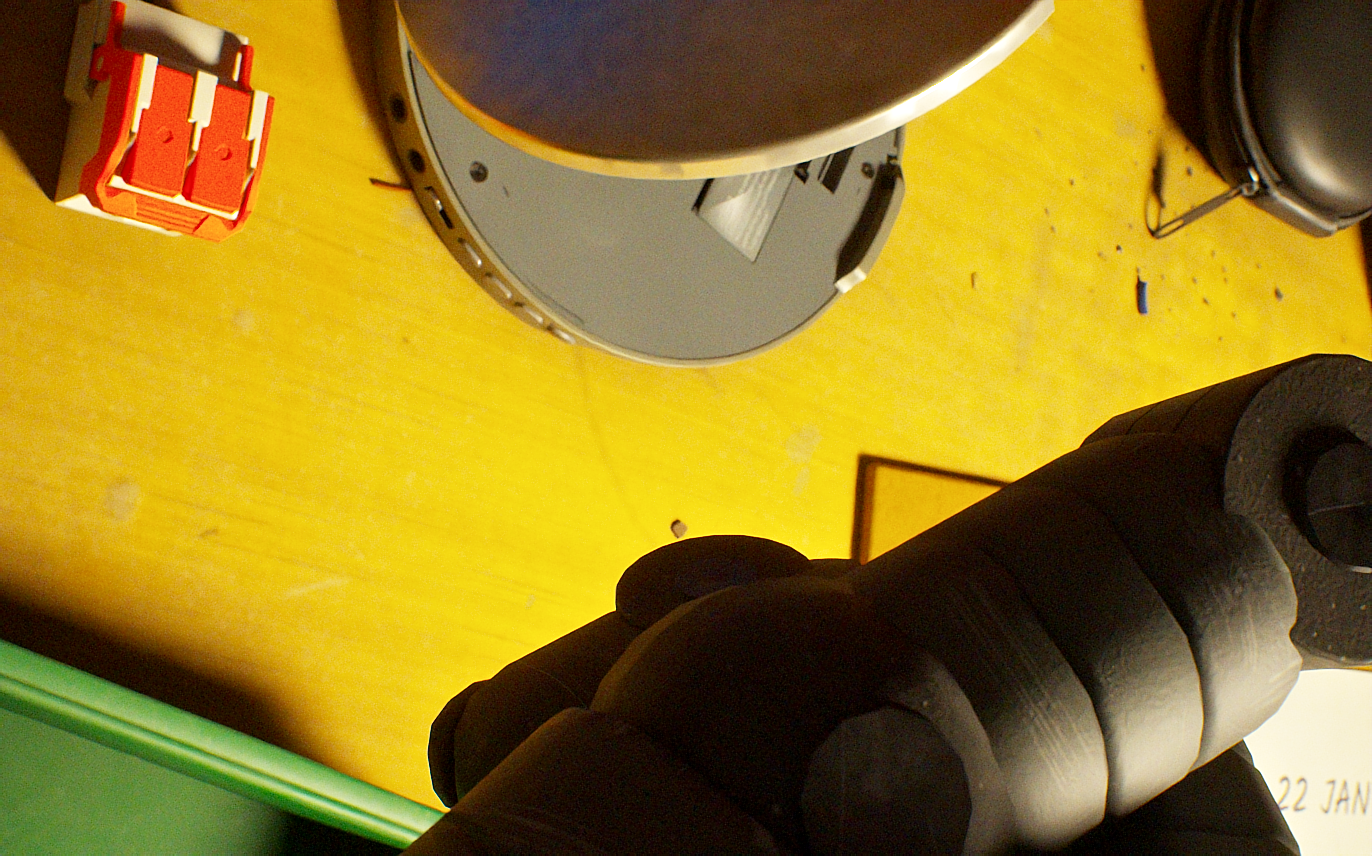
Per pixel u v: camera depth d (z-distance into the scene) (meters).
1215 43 0.502
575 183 0.382
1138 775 0.125
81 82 0.323
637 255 0.390
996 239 0.471
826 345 0.435
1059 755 0.120
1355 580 0.131
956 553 0.124
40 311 0.325
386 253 0.367
